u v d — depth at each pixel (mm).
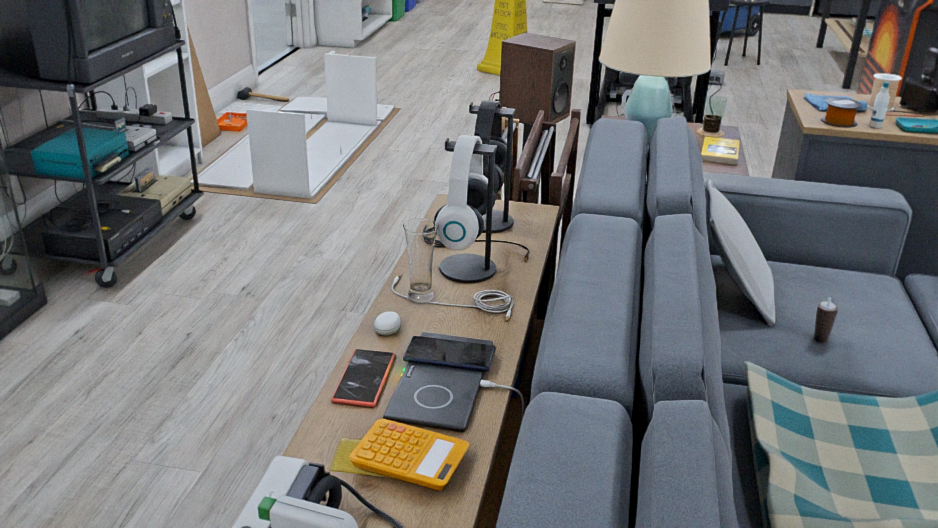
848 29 6165
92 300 3027
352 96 4630
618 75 5131
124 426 2426
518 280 1740
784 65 6096
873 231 2447
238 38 5066
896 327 2190
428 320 1596
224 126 4598
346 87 4613
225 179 3968
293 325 2915
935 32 3913
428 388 1392
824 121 2587
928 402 1833
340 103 4662
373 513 1159
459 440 1266
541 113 2511
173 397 2549
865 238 2460
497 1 5577
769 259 2549
